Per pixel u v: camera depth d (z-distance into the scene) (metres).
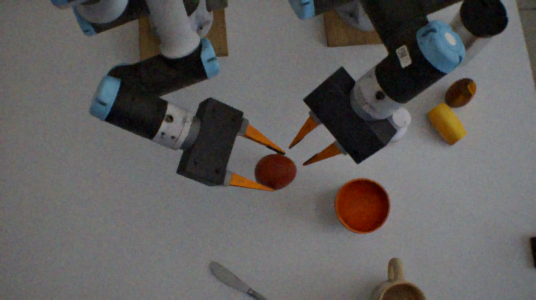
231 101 1.110
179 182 1.078
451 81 1.118
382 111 0.725
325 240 1.055
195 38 0.853
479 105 1.108
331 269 1.045
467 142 1.092
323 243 1.054
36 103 1.111
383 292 0.943
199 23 1.094
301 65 1.125
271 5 1.151
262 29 1.141
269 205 1.069
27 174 1.082
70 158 1.088
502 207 1.066
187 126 0.819
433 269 1.043
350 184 1.036
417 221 1.062
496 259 1.046
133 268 1.046
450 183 1.076
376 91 0.709
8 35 1.141
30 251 1.052
